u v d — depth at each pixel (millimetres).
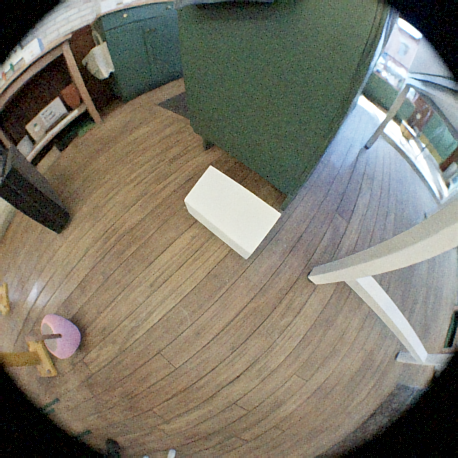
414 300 402
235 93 383
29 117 483
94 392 242
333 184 696
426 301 371
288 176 481
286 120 345
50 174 727
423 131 1238
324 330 425
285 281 511
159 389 321
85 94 647
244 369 377
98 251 532
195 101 517
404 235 166
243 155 570
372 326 399
